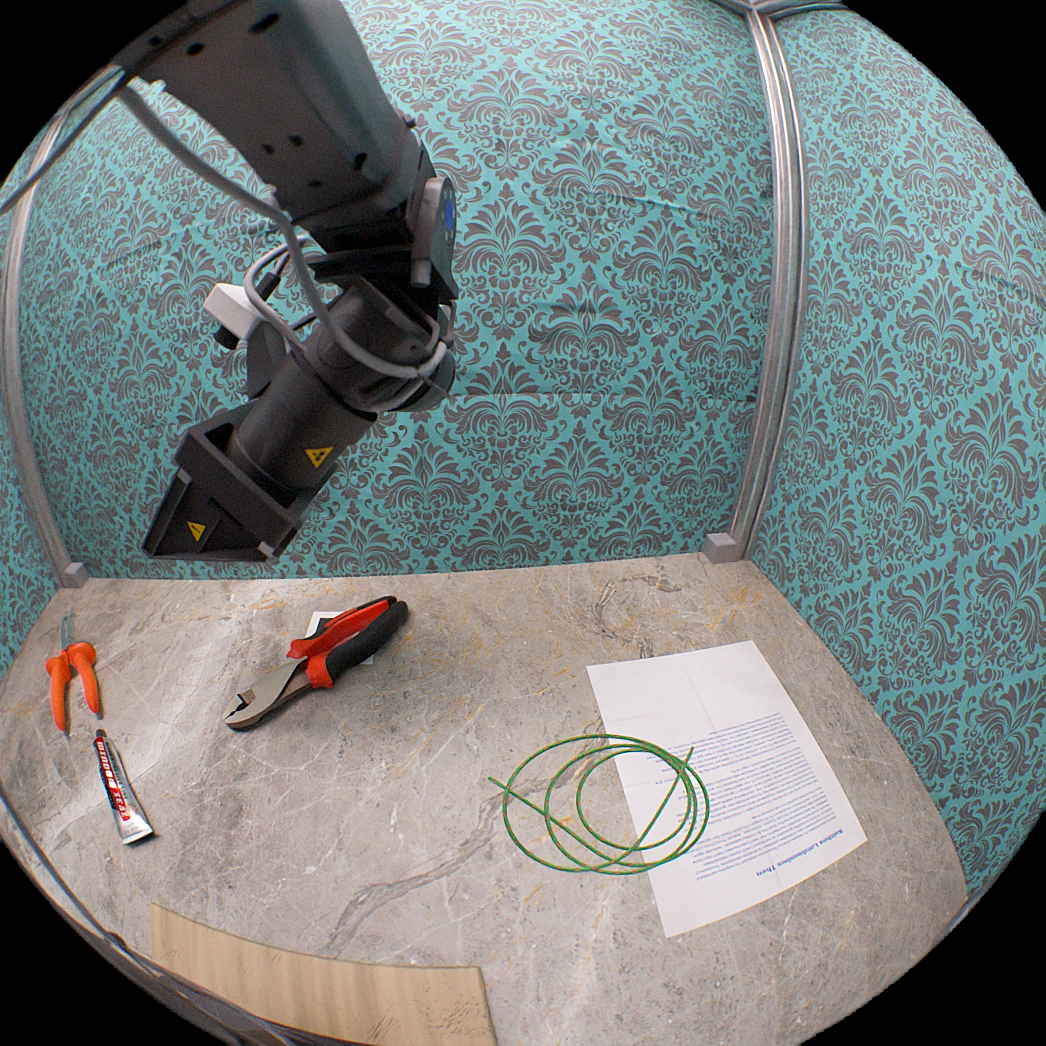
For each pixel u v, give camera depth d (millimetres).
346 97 86
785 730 273
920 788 179
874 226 217
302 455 201
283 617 386
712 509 478
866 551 303
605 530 468
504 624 397
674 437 426
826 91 170
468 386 374
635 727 294
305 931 138
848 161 207
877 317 253
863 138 171
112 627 328
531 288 339
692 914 157
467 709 311
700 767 257
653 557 496
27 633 267
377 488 407
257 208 121
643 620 401
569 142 275
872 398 281
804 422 378
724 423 426
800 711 287
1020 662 116
